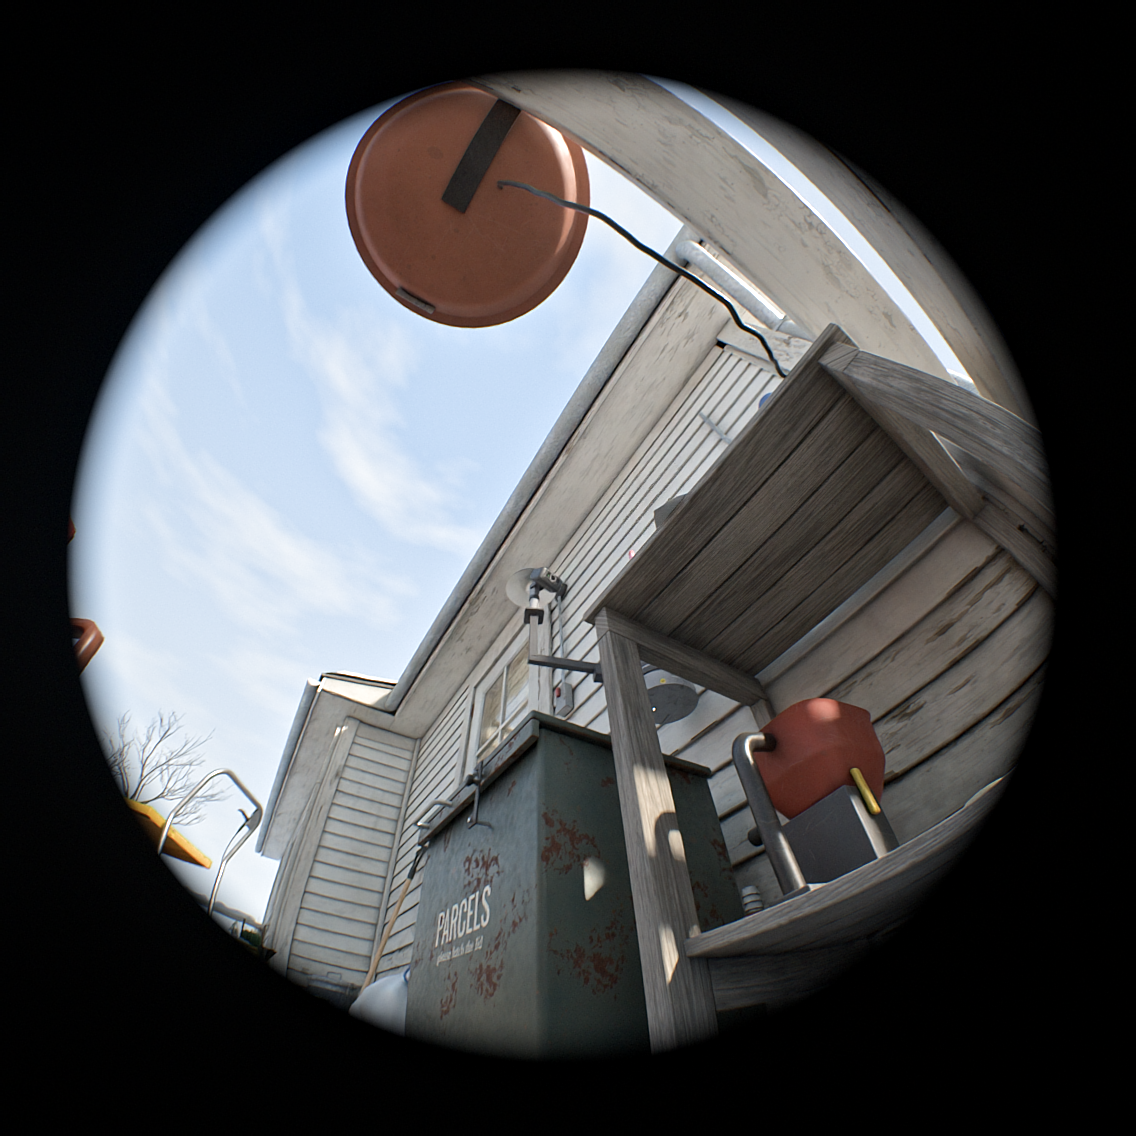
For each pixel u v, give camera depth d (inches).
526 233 24.52
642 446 87.10
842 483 27.79
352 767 127.88
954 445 27.01
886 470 27.28
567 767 27.97
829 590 33.34
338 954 89.90
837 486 27.91
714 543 30.26
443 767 113.22
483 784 31.34
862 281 24.56
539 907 20.49
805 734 20.34
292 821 187.80
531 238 24.81
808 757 19.76
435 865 34.50
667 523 29.31
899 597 30.84
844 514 29.23
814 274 24.45
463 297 26.91
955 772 22.50
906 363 27.61
